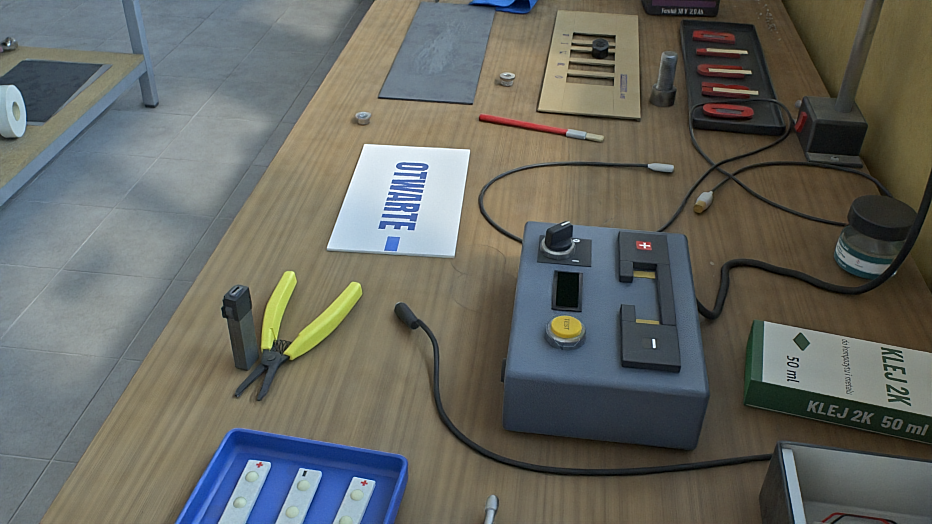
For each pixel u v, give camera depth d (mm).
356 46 1232
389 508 550
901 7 966
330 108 1066
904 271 809
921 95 891
